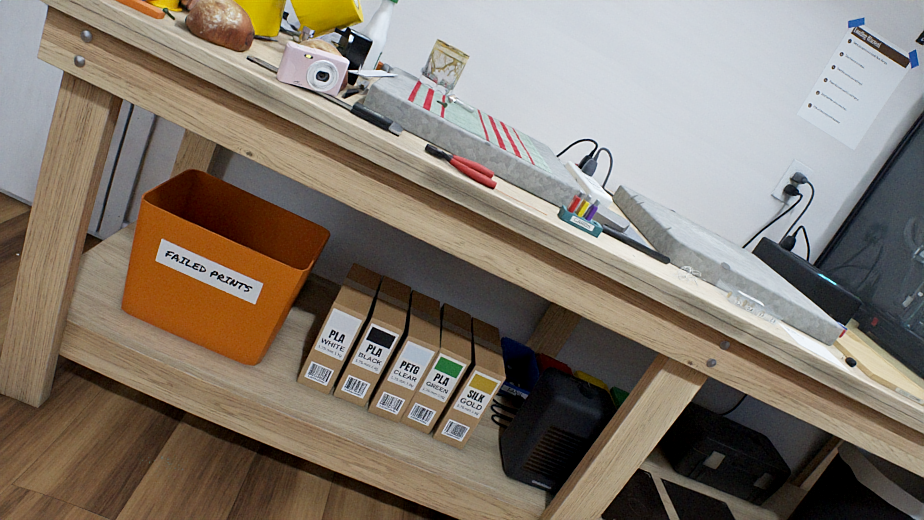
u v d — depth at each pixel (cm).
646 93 147.6
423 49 143.4
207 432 122.1
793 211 159.2
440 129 92.1
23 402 105.0
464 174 85.1
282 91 77.7
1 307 121.7
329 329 112.0
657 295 89.2
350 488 128.0
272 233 126.3
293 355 123.4
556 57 144.3
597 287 92.1
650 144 152.4
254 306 107.7
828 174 155.3
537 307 169.9
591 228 89.9
